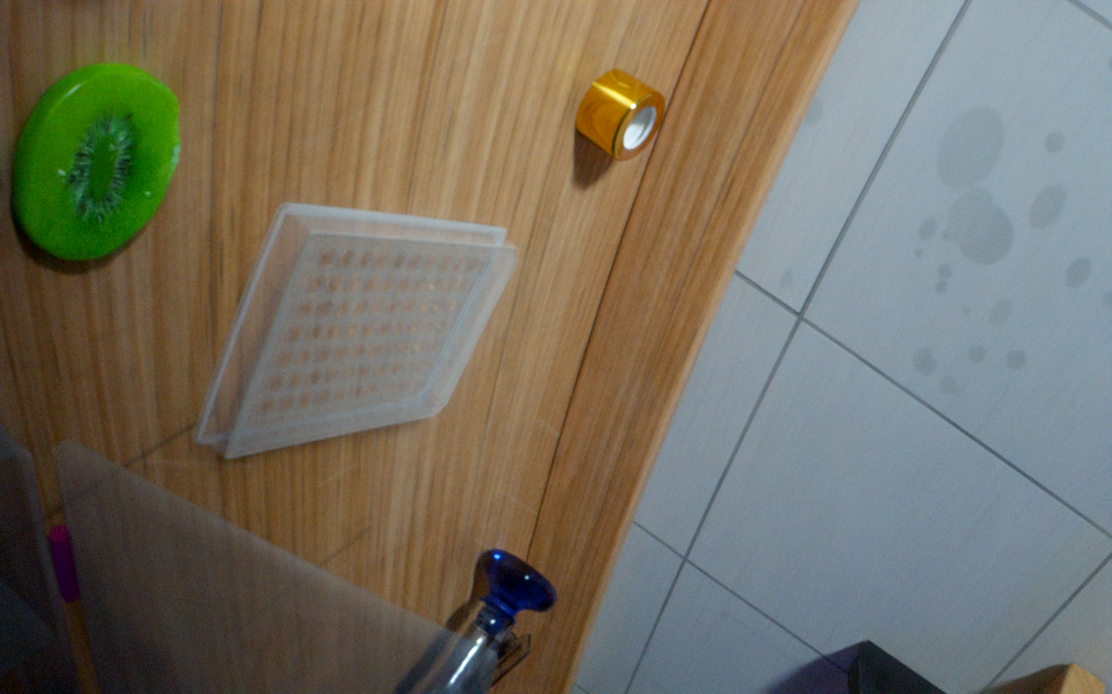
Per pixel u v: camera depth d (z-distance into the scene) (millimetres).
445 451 426
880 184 418
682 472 558
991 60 371
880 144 407
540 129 330
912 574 545
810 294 462
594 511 574
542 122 328
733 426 525
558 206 381
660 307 472
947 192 411
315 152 232
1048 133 382
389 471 387
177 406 239
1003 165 396
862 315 460
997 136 389
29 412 185
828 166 420
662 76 384
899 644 580
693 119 406
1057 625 532
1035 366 447
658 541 598
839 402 494
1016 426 469
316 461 328
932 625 562
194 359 235
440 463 428
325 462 335
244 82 192
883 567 549
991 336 445
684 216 437
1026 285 425
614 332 490
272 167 220
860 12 374
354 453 351
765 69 383
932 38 373
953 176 406
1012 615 538
